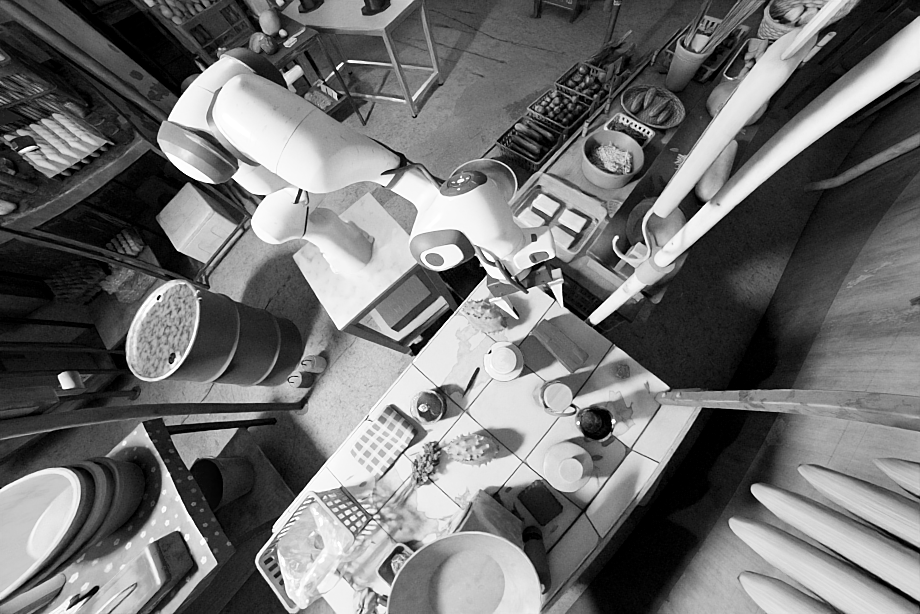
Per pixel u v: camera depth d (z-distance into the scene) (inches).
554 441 28.35
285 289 73.71
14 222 44.18
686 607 30.66
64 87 52.21
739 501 34.37
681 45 41.95
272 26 58.24
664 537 41.54
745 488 34.91
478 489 27.87
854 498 5.61
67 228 83.14
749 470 36.29
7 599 26.83
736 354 56.19
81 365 65.70
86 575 30.84
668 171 32.57
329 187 15.26
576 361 27.84
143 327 42.93
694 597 30.68
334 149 13.69
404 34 102.74
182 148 12.25
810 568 5.41
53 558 27.38
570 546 23.07
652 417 27.95
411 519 27.63
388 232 39.74
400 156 18.24
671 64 43.73
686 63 41.09
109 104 52.54
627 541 48.52
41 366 60.96
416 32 102.12
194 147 12.38
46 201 44.92
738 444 41.57
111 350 63.47
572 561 21.00
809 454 30.54
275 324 61.32
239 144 12.58
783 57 4.70
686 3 91.14
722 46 44.41
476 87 86.90
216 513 50.15
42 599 30.05
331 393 64.41
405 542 26.99
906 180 46.61
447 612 16.94
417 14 106.93
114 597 26.35
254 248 79.31
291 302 72.35
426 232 17.36
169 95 82.43
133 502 31.41
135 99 42.74
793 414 35.67
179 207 72.15
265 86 11.66
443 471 28.73
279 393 65.83
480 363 31.41
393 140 83.94
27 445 64.23
